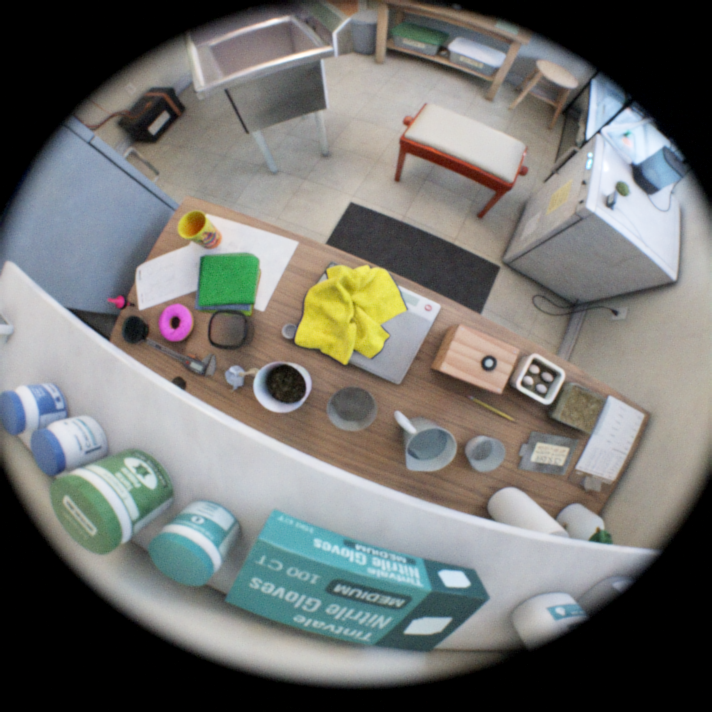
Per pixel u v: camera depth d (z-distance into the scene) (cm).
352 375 81.4
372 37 155.0
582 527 66.2
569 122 175.9
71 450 23.1
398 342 79.3
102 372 29.6
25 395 23.0
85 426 26.8
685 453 58.2
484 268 170.7
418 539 28.9
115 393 29.5
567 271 138.0
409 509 29.0
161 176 174.1
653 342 95.1
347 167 173.5
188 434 29.4
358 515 29.0
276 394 78.7
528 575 28.5
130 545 28.6
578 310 164.2
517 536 28.8
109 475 21.2
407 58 178.1
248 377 81.4
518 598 28.4
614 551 28.5
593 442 80.0
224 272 79.8
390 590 22.6
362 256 171.0
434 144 123.8
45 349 29.7
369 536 28.9
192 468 29.2
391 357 79.1
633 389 97.5
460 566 28.5
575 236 108.0
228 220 82.9
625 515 68.5
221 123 175.6
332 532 28.7
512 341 81.6
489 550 28.8
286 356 81.6
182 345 81.8
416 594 22.6
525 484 80.1
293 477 29.2
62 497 17.0
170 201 91.2
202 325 81.9
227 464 29.2
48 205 46.1
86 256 68.1
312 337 79.2
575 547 28.6
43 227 48.0
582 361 142.8
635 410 80.2
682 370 74.1
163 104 152.8
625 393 101.4
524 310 170.1
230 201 172.9
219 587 28.6
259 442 29.3
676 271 86.5
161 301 82.2
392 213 172.2
